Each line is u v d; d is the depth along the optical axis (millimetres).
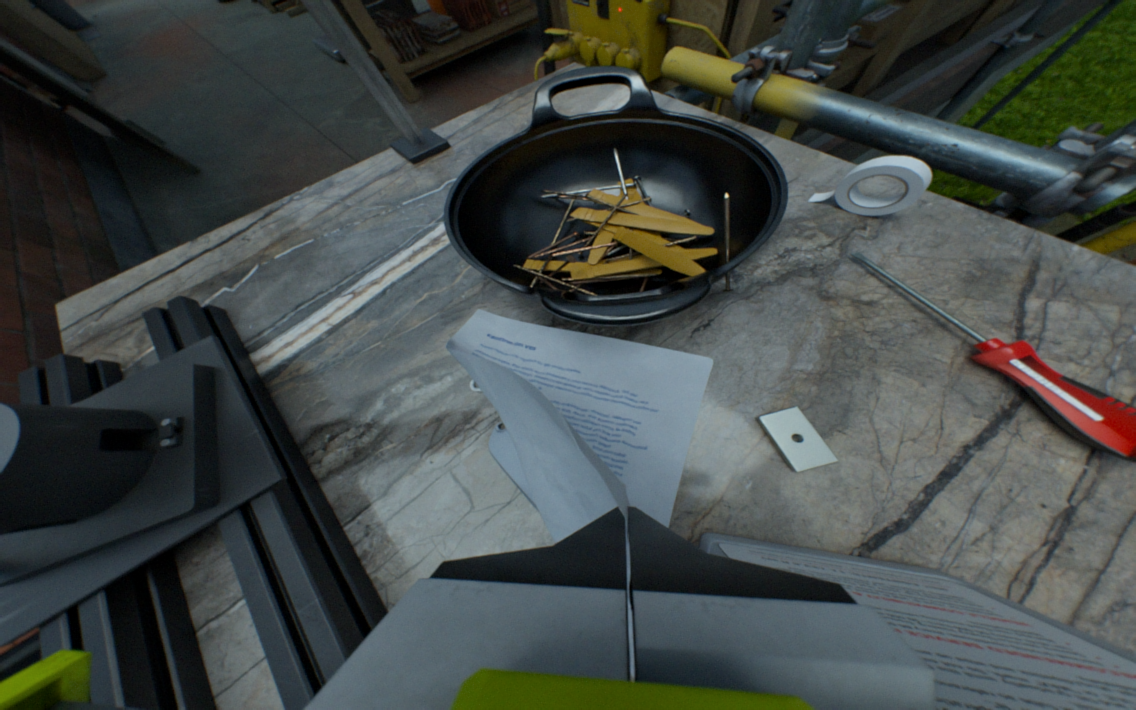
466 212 300
